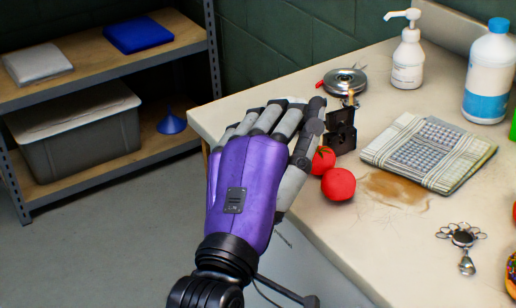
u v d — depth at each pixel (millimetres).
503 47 1126
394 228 997
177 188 2587
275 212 924
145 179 2649
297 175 933
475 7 1376
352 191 1031
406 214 1022
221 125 1267
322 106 964
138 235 2373
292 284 1221
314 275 1121
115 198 2559
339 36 1843
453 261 933
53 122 2423
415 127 1178
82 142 2473
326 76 1356
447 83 1344
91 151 2519
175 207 2491
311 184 1099
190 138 2693
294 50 2087
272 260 1266
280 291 868
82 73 2310
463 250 942
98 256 2296
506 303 865
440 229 981
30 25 2507
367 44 1750
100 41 2520
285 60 2160
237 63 2489
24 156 2562
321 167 1090
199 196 2536
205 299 831
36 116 2467
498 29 1118
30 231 2429
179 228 2390
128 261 2266
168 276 2195
